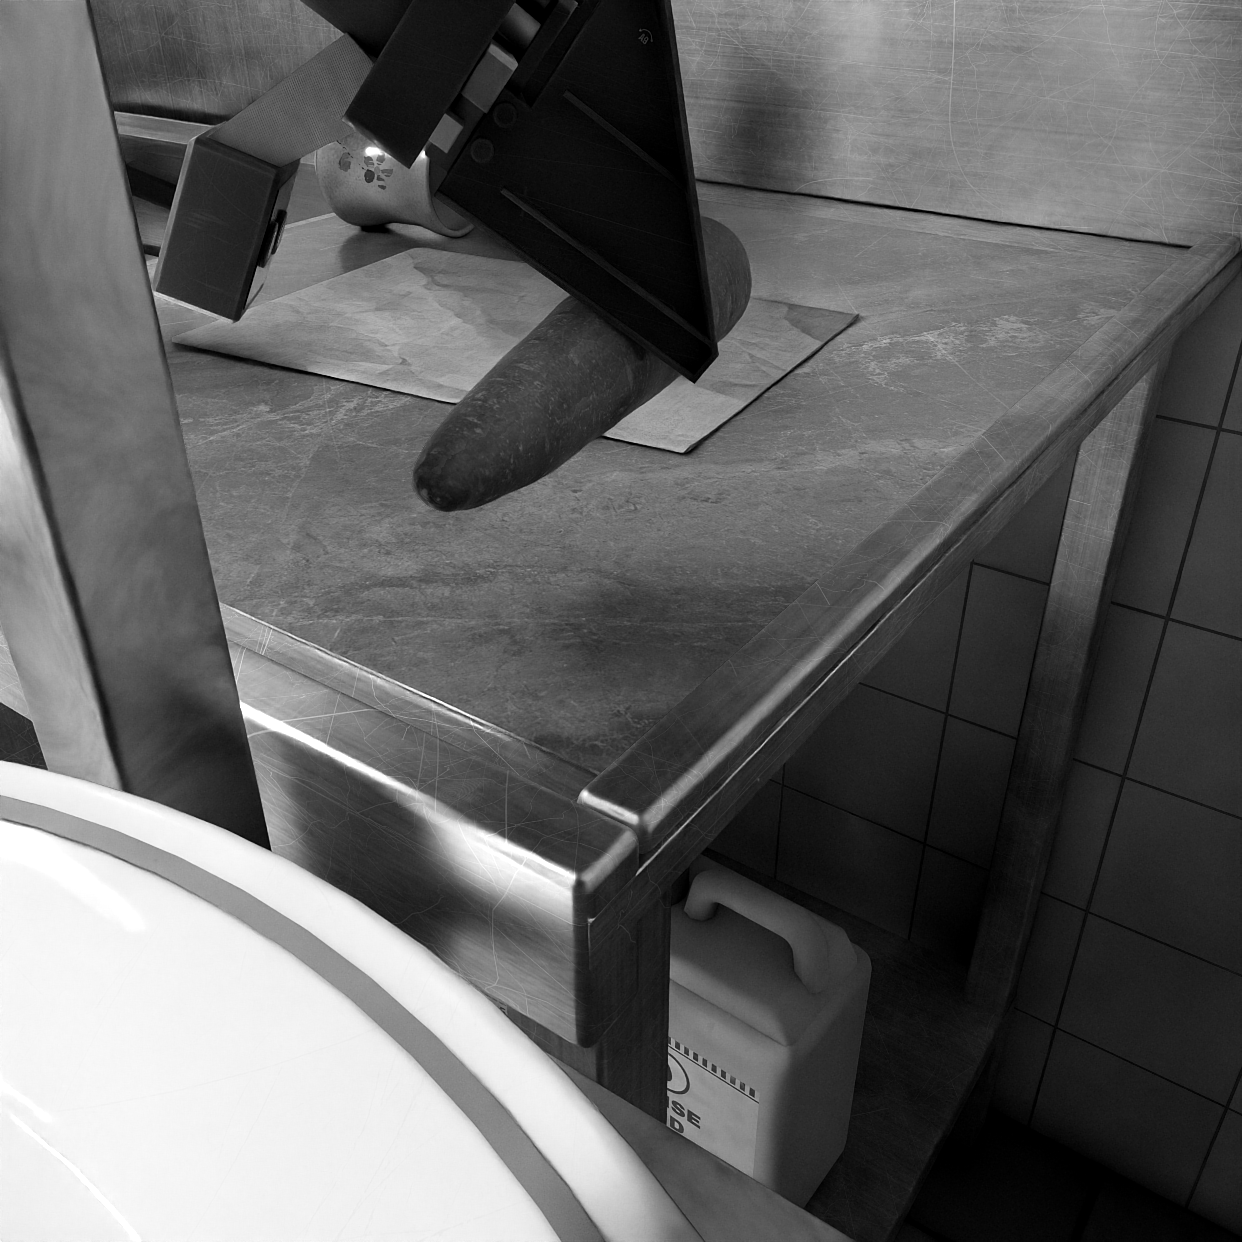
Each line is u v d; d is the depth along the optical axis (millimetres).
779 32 845
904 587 381
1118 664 927
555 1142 89
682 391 536
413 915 306
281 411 521
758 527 424
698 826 300
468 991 102
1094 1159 1170
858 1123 962
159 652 253
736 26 861
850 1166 930
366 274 698
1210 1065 1041
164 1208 89
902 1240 1105
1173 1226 1115
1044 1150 1183
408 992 102
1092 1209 1130
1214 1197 1103
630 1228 84
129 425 231
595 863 264
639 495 447
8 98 194
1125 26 720
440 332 609
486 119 277
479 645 359
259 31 1049
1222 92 706
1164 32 710
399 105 267
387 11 282
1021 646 970
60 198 206
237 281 309
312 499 446
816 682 344
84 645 238
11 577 241
